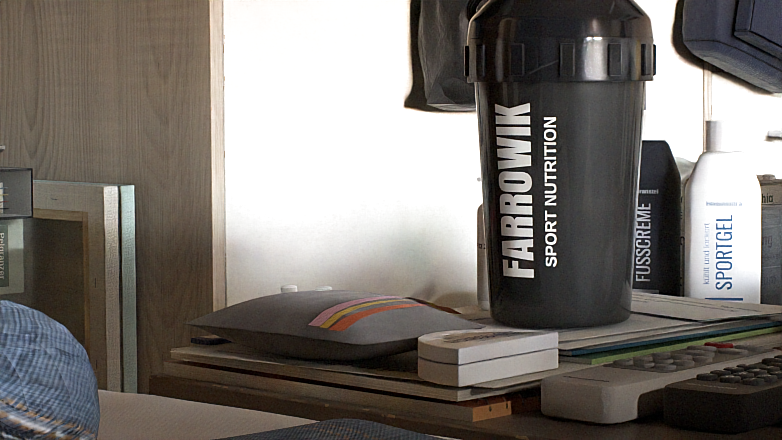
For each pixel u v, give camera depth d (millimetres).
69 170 2153
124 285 2059
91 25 2112
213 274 1994
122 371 2064
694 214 1209
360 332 964
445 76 2129
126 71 2074
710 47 2471
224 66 1992
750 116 2646
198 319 1050
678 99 2531
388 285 2173
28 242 2162
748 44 2501
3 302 447
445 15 2121
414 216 2197
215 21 1981
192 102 2001
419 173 2199
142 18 2051
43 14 2172
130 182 2079
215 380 1043
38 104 2187
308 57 2073
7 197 2099
